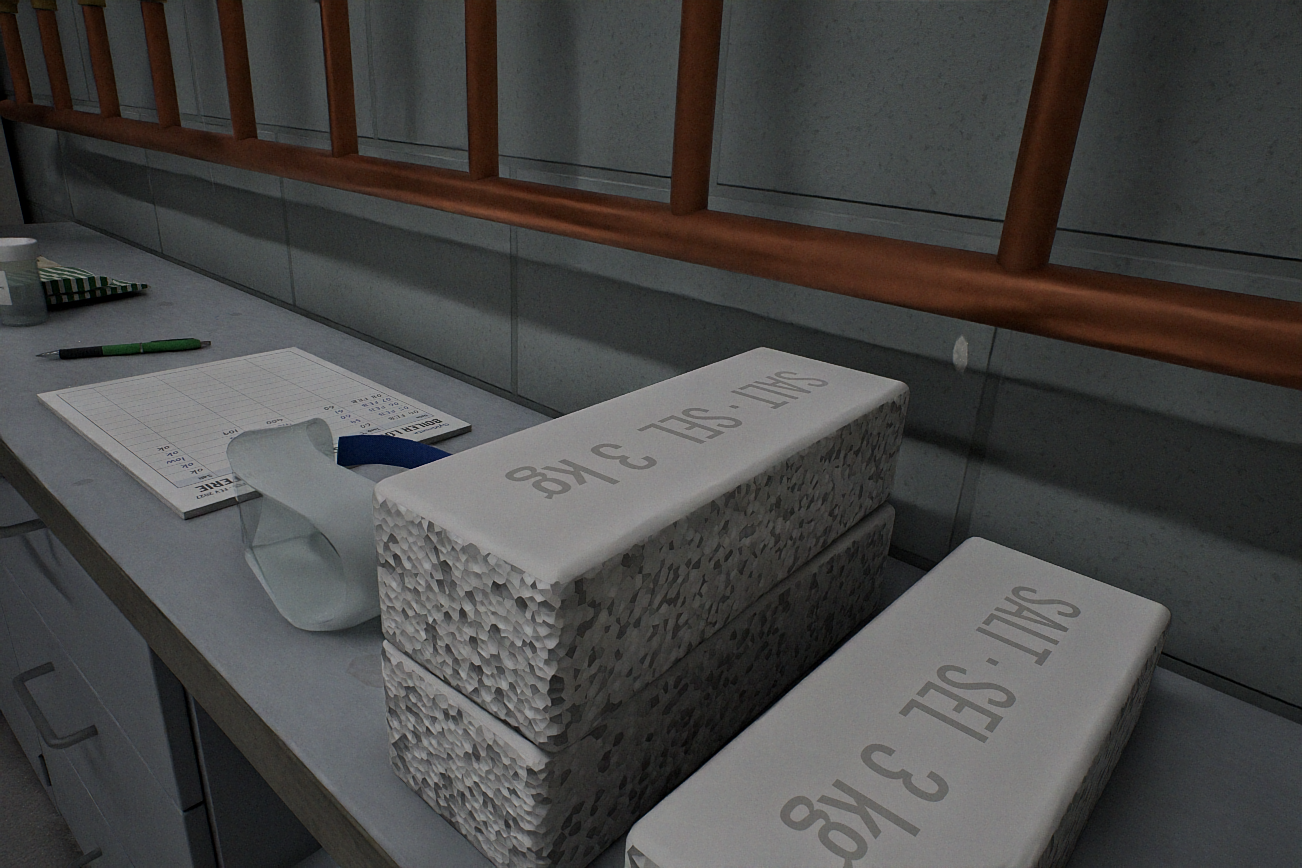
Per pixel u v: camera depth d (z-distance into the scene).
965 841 0.230
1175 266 0.377
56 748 0.750
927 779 0.251
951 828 0.234
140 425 0.616
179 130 0.902
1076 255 0.403
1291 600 0.379
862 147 0.462
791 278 0.431
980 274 0.365
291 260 0.949
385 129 0.763
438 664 0.274
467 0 0.545
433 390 0.739
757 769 0.251
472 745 0.273
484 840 0.284
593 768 0.272
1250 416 0.372
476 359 0.755
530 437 0.315
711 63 0.443
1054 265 0.354
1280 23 0.333
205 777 0.613
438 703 0.282
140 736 0.645
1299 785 0.346
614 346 0.632
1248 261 0.359
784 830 0.230
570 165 0.616
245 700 0.361
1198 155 0.361
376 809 0.309
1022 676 0.300
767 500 0.312
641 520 0.258
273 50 0.862
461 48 0.666
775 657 0.360
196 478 0.540
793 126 0.487
